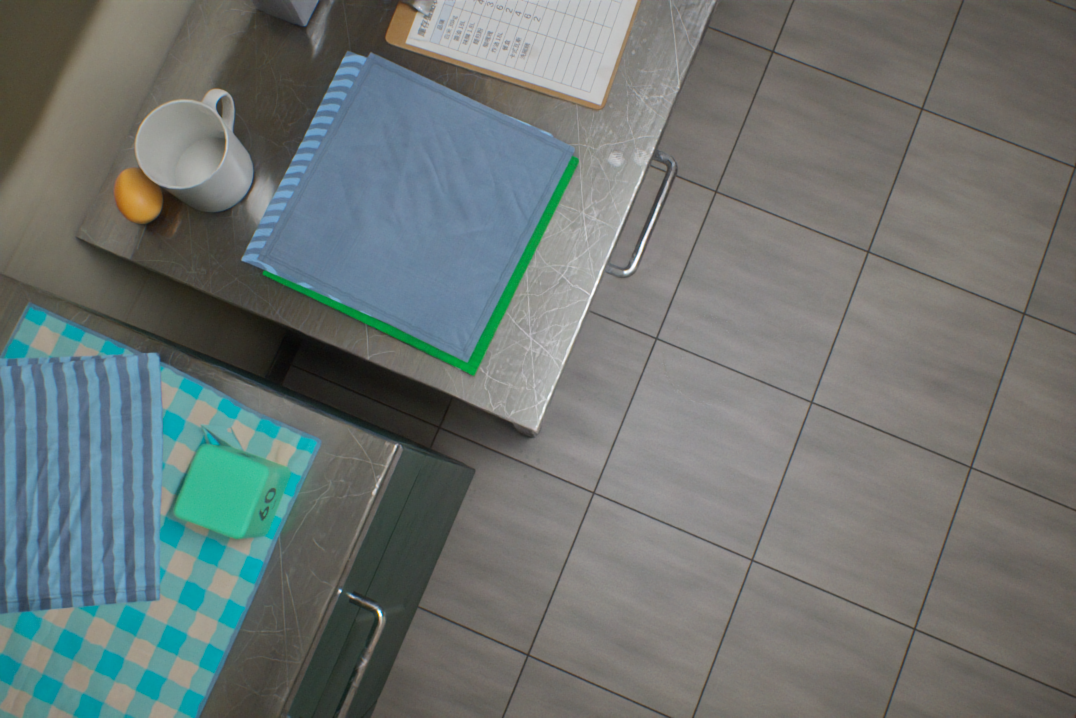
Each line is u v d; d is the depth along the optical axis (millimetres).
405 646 1544
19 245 814
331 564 723
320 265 866
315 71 904
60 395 741
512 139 883
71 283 911
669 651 1539
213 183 817
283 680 710
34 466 732
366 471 734
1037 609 1543
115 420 737
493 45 902
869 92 1685
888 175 1661
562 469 1587
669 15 909
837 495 1575
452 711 1528
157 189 859
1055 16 1704
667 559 1562
